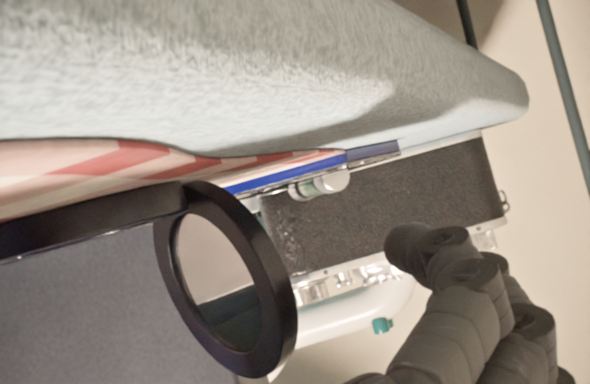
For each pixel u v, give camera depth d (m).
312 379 0.901
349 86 0.177
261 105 0.143
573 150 0.824
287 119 0.167
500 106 0.450
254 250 0.224
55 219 0.204
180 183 0.229
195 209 0.238
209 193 0.232
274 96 0.144
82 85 0.091
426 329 0.204
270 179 0.364
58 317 0.405
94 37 0.087
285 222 0.561
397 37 0.221
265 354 0.238
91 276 0.404
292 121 0.174
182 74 0.107
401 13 0.245
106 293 0.403
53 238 0.204
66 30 0.082
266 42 0.131
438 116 0.312
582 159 0.549
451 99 0.300
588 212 0.824
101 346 0.403
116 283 0.403
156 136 0.137
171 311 0.401
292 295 0.228
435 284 0.227
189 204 0.239
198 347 0.400
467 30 0.698
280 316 0.226
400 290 0.740
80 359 0.404
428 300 0.289
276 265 0.226
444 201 0.574
